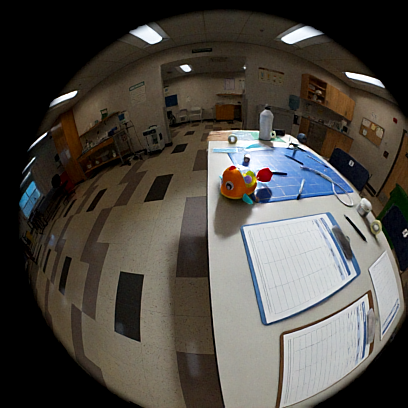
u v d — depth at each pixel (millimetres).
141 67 987
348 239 271
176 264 987
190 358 500
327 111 1962
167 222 1267
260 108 1998
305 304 184
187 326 672
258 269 241
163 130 2467
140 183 1778
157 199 1502
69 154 1455
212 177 451
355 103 1212
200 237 1156
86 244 1027
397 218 320
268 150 628
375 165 1490
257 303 202
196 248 1086
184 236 1162
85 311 504
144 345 505
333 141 2193
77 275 730
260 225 310
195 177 1773
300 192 390
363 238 260
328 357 85
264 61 1237
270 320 174
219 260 261
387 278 143
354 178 747
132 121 2051
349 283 191
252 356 132
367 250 235
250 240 285
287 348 130
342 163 849
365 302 137
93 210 1438
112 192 1702
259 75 1564
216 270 247
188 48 899
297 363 101
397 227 317
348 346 80
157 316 694
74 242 1014
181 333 631
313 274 222
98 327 459
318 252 254
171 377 348
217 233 303
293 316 175
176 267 970
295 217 326
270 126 681
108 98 1261
